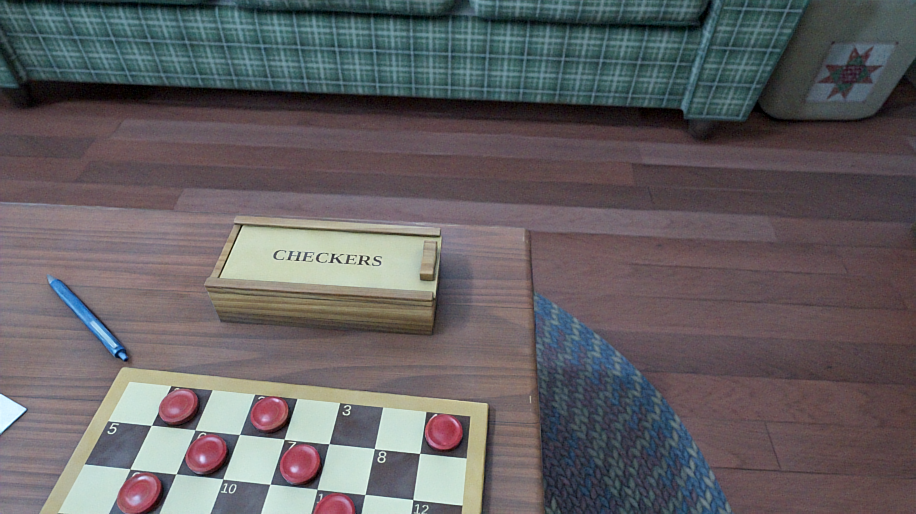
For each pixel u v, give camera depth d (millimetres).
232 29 1313
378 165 1397
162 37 1334
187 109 1536
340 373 494
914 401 1000
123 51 1364
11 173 1346
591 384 1003
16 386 479
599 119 1549
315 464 421
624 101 1402
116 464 425
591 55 1319
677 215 1302
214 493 413
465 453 437
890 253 1238
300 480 414
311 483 419
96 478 418
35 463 436
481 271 575
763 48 1253
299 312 509
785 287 1167
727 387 1010
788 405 989
